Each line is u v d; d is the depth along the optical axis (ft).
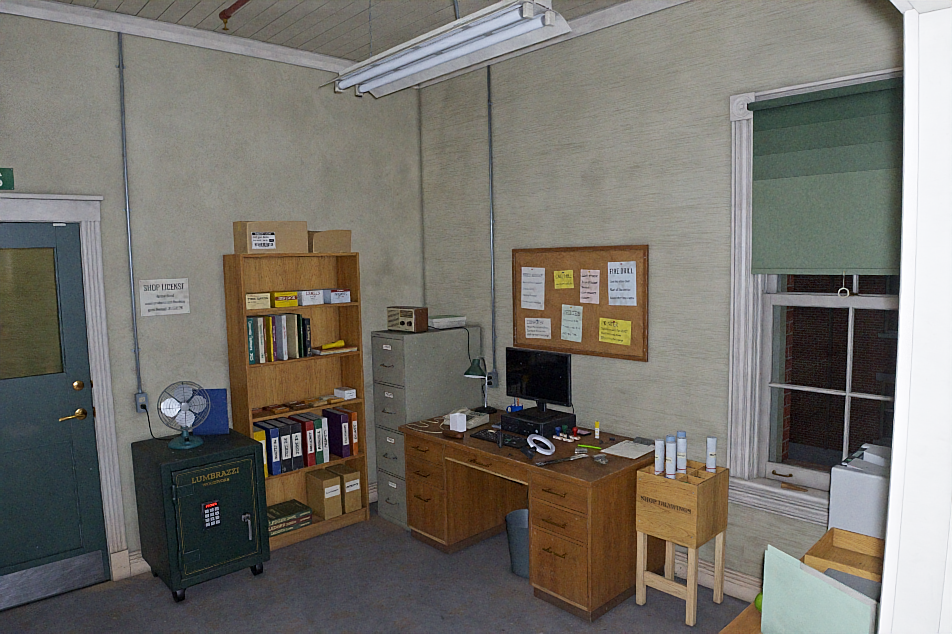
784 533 10.191
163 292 12.145
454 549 12.856
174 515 10.646
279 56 13.399
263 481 11.730
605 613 10.473
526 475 10.902
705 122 10.632
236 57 12.831
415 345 13.687
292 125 13.777
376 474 15.827
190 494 10.794
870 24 8.671
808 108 9.299
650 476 10.343
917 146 2.187
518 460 10.918
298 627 10.213
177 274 12.313
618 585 10.606
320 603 10.960
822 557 6.261
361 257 15.186
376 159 15.311
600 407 12.731
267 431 12.906
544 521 10.488
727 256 10.558
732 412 10.626
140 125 11.672
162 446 11.491
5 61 10.125
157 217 11.992
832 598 4.394
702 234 10.852
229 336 12.867
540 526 10.757
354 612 10.663
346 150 14.734
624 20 11.554
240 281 12.247
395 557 12.694
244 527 11.522
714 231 10.688
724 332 10.705
